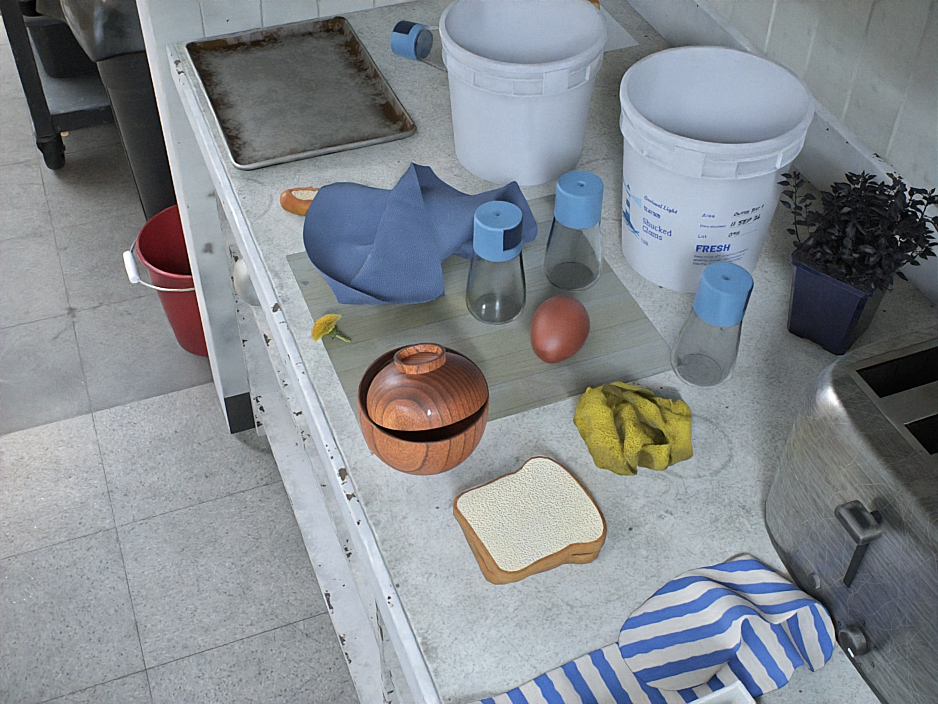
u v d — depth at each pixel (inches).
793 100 48.19
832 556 36.55
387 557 40.18
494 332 48.29
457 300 49.72
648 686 36.59
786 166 46.78
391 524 41.21
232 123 59.57
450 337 48.05
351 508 41.78
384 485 42.49
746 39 59.15
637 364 46.98
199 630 75.67
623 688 36.53
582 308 46.36
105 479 84.75
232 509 82.84
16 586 78.03
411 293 49.93
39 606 76.91
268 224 53.61
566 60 51.03
